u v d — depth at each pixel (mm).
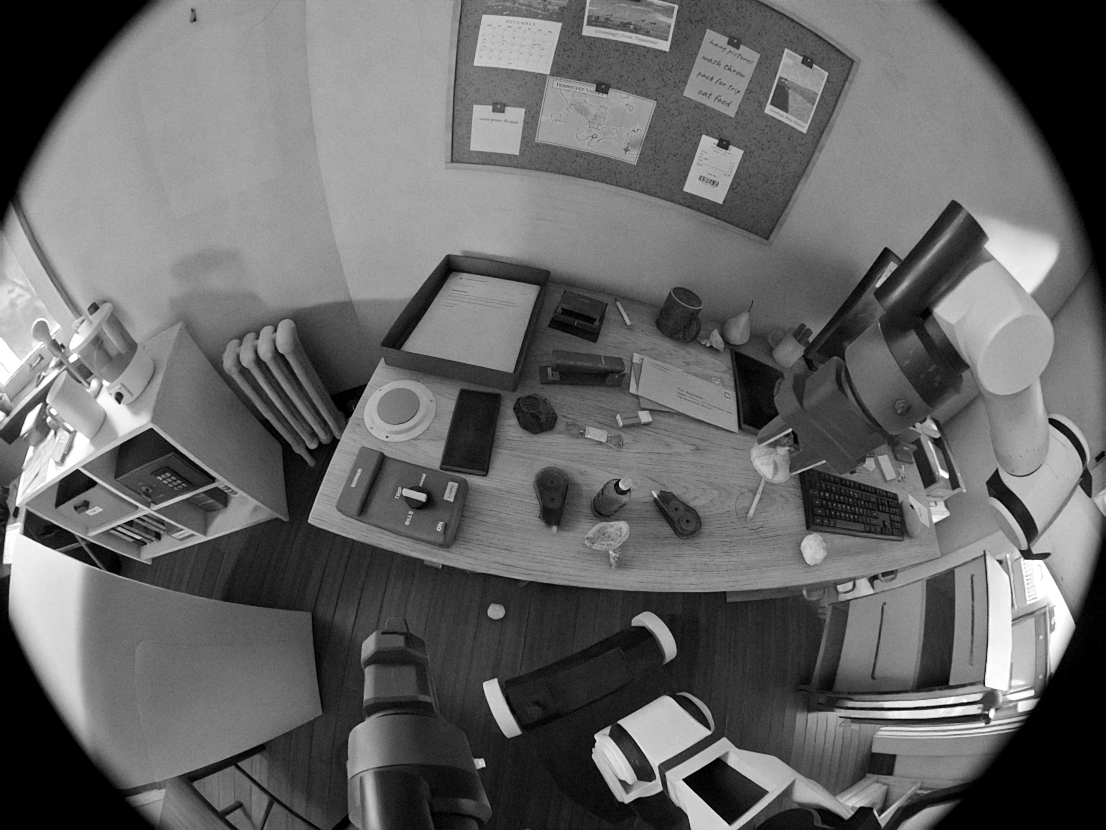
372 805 62
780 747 660
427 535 379
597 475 499
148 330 500
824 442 228
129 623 167
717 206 546
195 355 622
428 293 667
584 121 454
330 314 894
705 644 962
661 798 408
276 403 833
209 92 222
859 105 254
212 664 314
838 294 633
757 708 789
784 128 364
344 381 1142
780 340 735
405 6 253
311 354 965
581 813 548
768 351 770
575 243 699
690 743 305
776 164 431
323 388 1008
